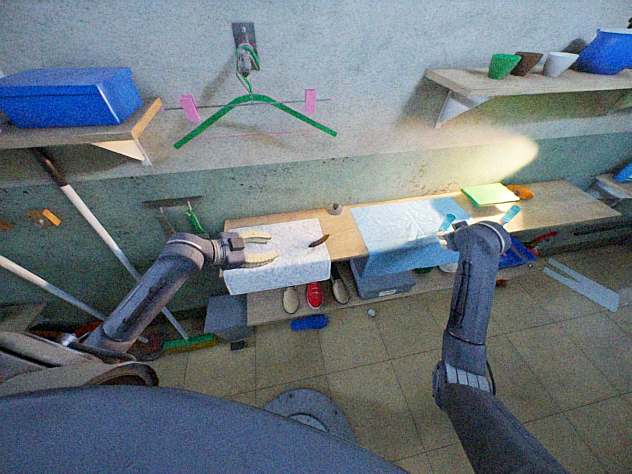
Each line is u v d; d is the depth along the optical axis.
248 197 0.851
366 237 0.855
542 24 0.613
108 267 0.985
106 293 1.117
